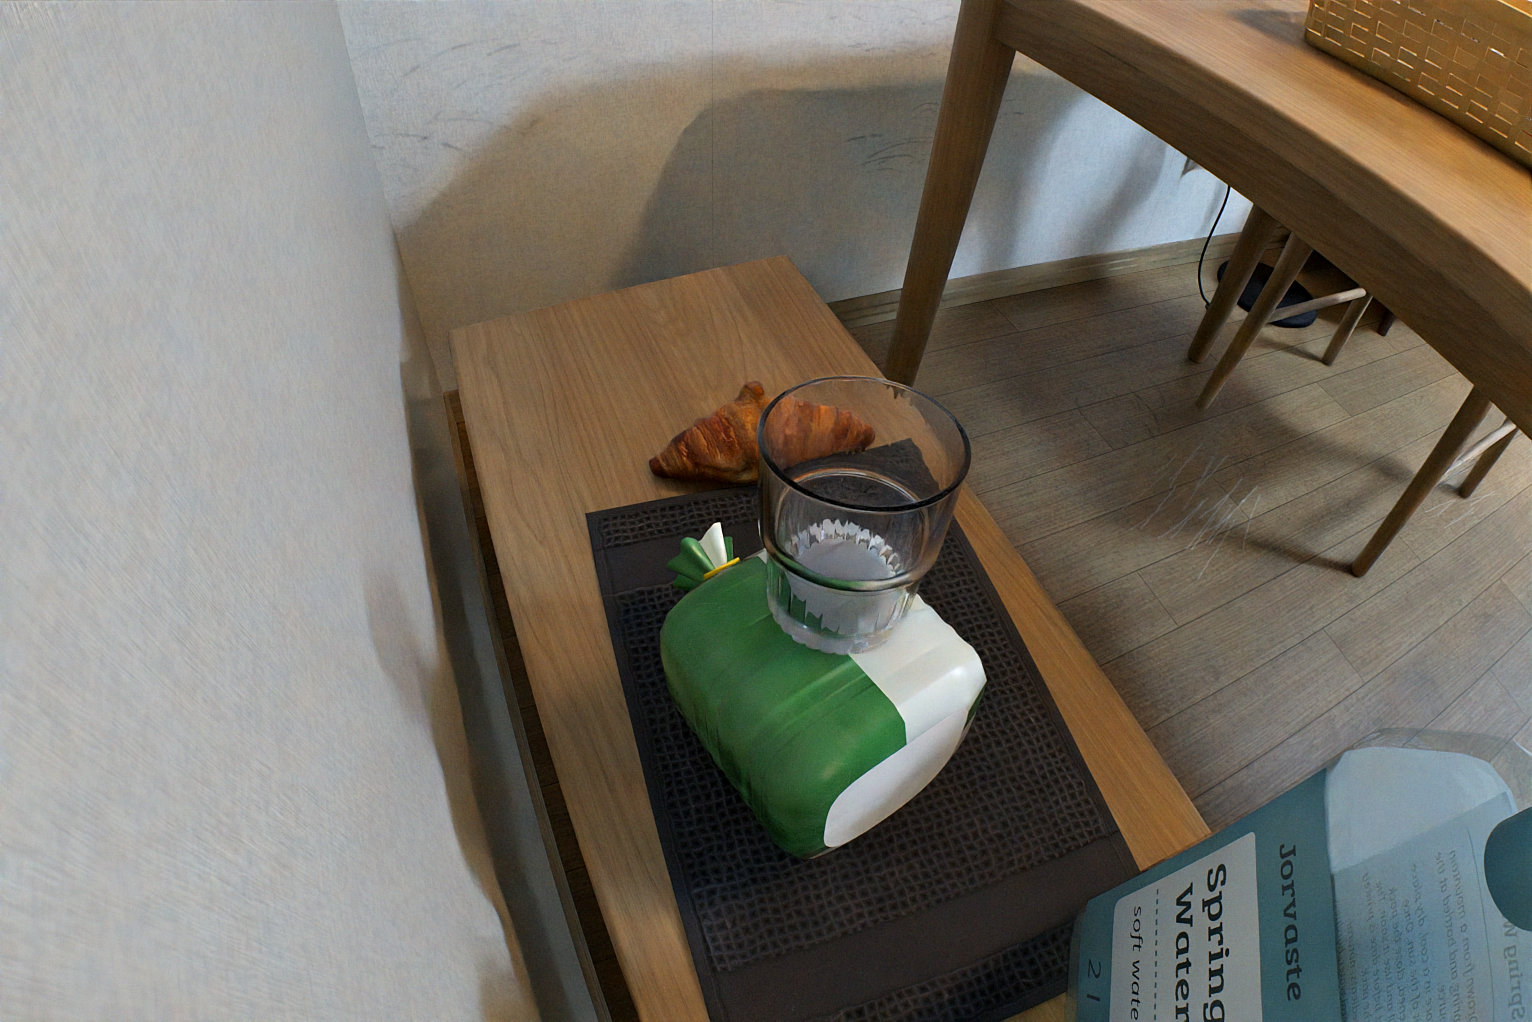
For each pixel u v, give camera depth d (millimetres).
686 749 435
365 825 247
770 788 319
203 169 240
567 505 552
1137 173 1344
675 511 548
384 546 434
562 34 845
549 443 591
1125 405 1263
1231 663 941
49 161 131
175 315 197
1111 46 483
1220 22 512
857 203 1187
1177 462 1179
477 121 884
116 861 105
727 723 335
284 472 276
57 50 135
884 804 367
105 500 139
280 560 247
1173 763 853
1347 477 1170
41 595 108
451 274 1022
